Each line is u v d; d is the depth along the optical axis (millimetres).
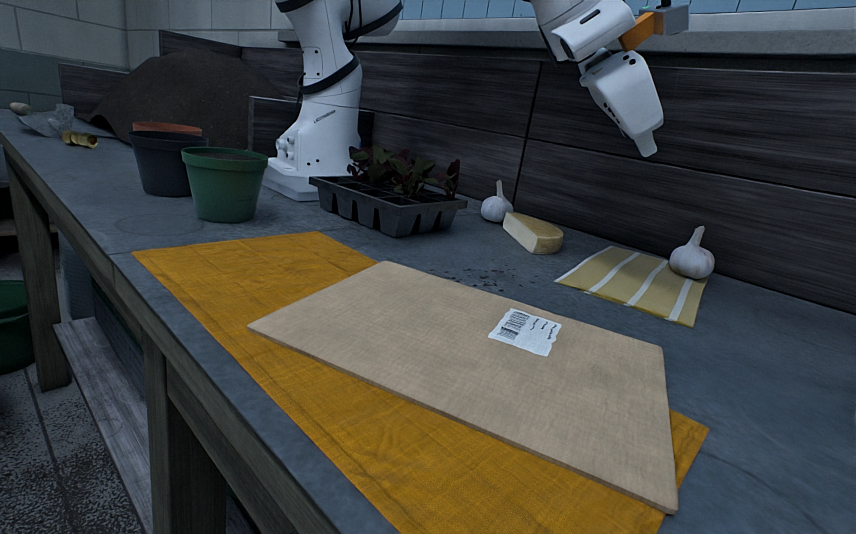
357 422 258
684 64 732
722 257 694
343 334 343
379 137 1199
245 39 1712
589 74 540
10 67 2387
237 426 267
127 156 897
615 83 458
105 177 711
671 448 270
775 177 637
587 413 292
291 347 318
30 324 1448
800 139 614
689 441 285
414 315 392
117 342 1320
